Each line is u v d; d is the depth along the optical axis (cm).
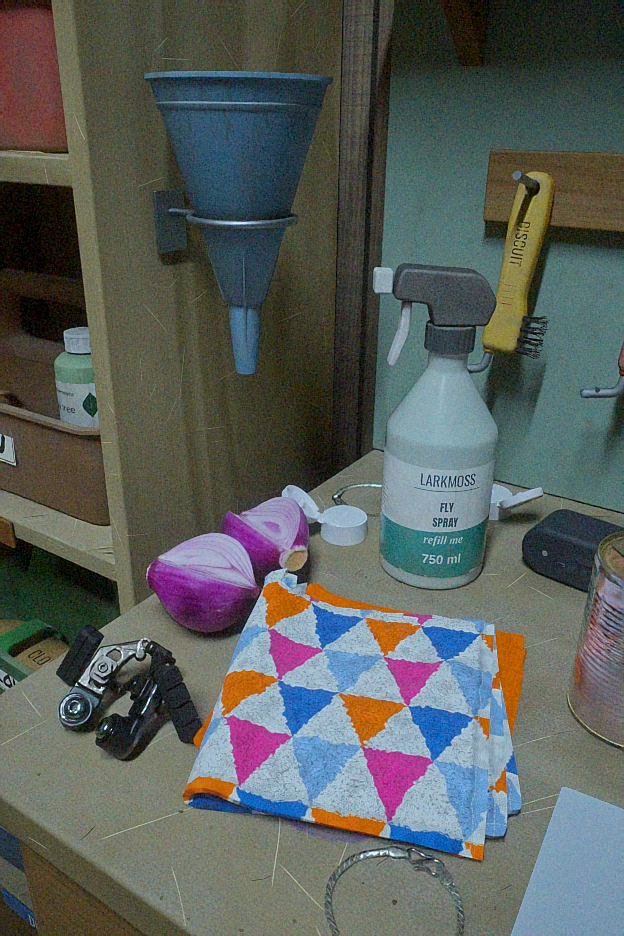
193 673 50.6
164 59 55.1
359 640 50.7
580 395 64.4
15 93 57.2
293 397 80.4
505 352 66.9
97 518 72.0
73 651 47.9
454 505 56.4
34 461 73.5
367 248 80.1
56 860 40.2
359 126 74.9
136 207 56.3
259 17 62.3
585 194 62.4
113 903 38.1
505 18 62.9
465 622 52.4
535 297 69.4
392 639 50.9
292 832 39.4
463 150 68.5
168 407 64.5
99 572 68.4
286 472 82.9
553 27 61.2
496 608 57.8
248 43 62.0
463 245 71.5
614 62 59.7
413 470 56.0
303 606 52.6
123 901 37.4
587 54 60.5
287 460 82.4
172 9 54.6
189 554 55.2
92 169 52.2
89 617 99.6
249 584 53.4
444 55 66.6
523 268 64.1
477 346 74.2
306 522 59.8
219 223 51.7
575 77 61.5
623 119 60.7
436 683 46.5
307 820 38.8
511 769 42.0
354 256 80.1
